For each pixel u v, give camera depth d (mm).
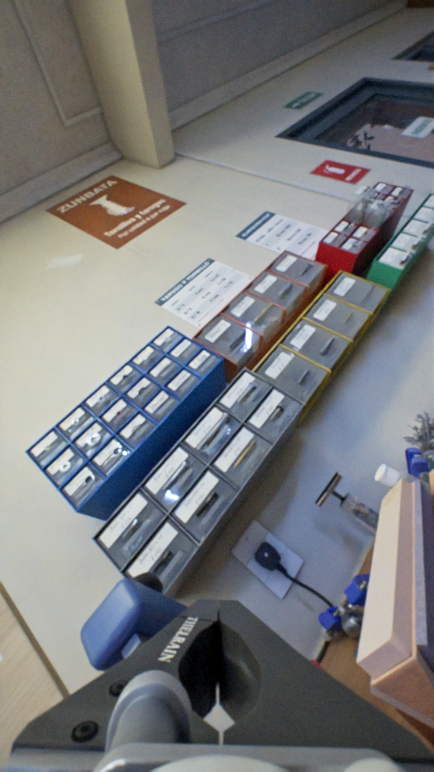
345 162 1336
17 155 1280
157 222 1198
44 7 1119
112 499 550
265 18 1881
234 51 1831
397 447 631
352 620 387
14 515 623
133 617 175
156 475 494
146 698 56
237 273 982
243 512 588
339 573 521
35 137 1296
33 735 60
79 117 1374
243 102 1885
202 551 487
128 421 555
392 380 718
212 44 1700
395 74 1923
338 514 572
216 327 715
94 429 550
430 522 281
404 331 795
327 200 1179
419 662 168
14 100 1186
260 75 2049
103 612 182
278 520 575
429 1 2871
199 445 503
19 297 1016
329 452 638
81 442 538
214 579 532
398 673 175
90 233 1197
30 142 1292
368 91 1884
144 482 494
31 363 849
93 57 1263
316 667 84
